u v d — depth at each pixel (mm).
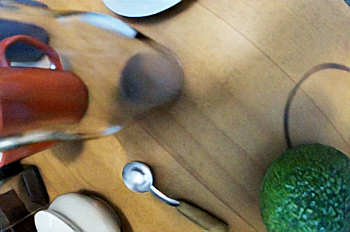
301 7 116
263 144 138
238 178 147
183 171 160
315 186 70
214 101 146
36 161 225
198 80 148
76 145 194
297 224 67
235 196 149
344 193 59
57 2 183
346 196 57
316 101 122
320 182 69
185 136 156
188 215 150
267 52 129
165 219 172
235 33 135
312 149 90
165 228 174
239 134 143
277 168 98
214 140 149
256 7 127
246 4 129
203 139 152
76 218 141
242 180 146
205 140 152
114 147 178
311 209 64
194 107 151
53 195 223
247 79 137
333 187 63
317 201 64
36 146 126
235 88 140
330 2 106
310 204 66
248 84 137
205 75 146
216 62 142
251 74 135
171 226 172
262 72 133
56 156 208
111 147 179
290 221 71
